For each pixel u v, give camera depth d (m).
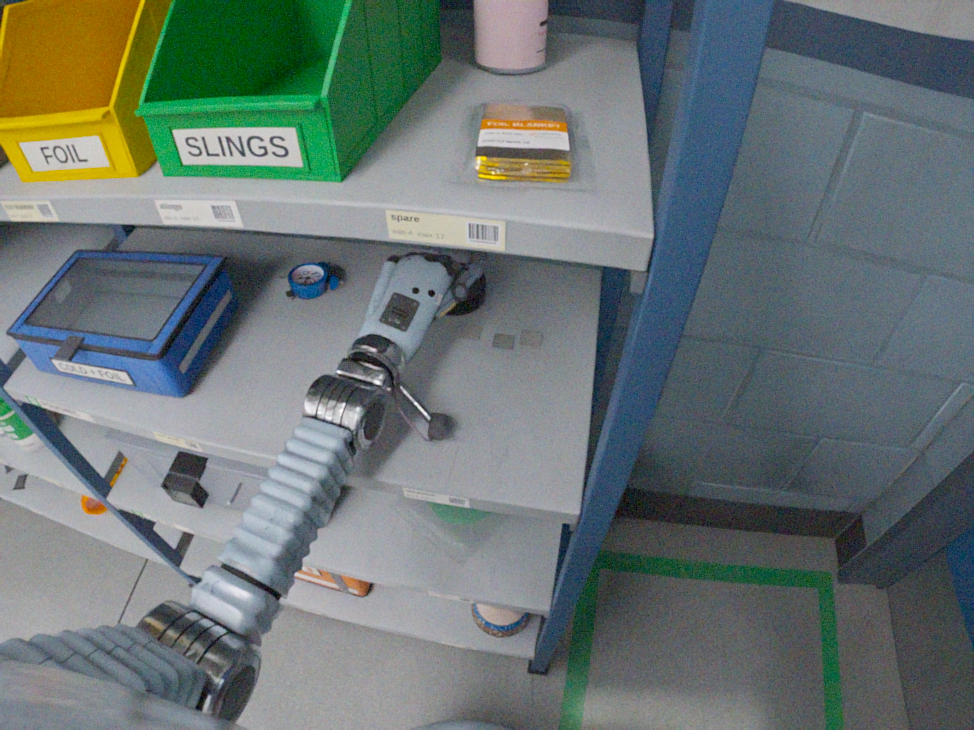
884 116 0.573
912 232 0.676
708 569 1.318
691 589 1.285
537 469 0.593
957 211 0.629
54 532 1.335
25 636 1.126
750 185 0.697
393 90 0.399
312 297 0.766
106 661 0.249
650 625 1.229
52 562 1.273
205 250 0.861
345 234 0.344
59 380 0.671
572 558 0.639
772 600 1.249
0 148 0.403
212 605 0.400
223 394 0.659
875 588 1.239
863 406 0.957
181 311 0.630
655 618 1.240
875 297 0.776
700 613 1.242
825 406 0.978
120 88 0.323
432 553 0.875
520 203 0.324
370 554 0.872
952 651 0.924
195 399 0.653
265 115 0.312
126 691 0.110
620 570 1.327
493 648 1.077
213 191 0.342
